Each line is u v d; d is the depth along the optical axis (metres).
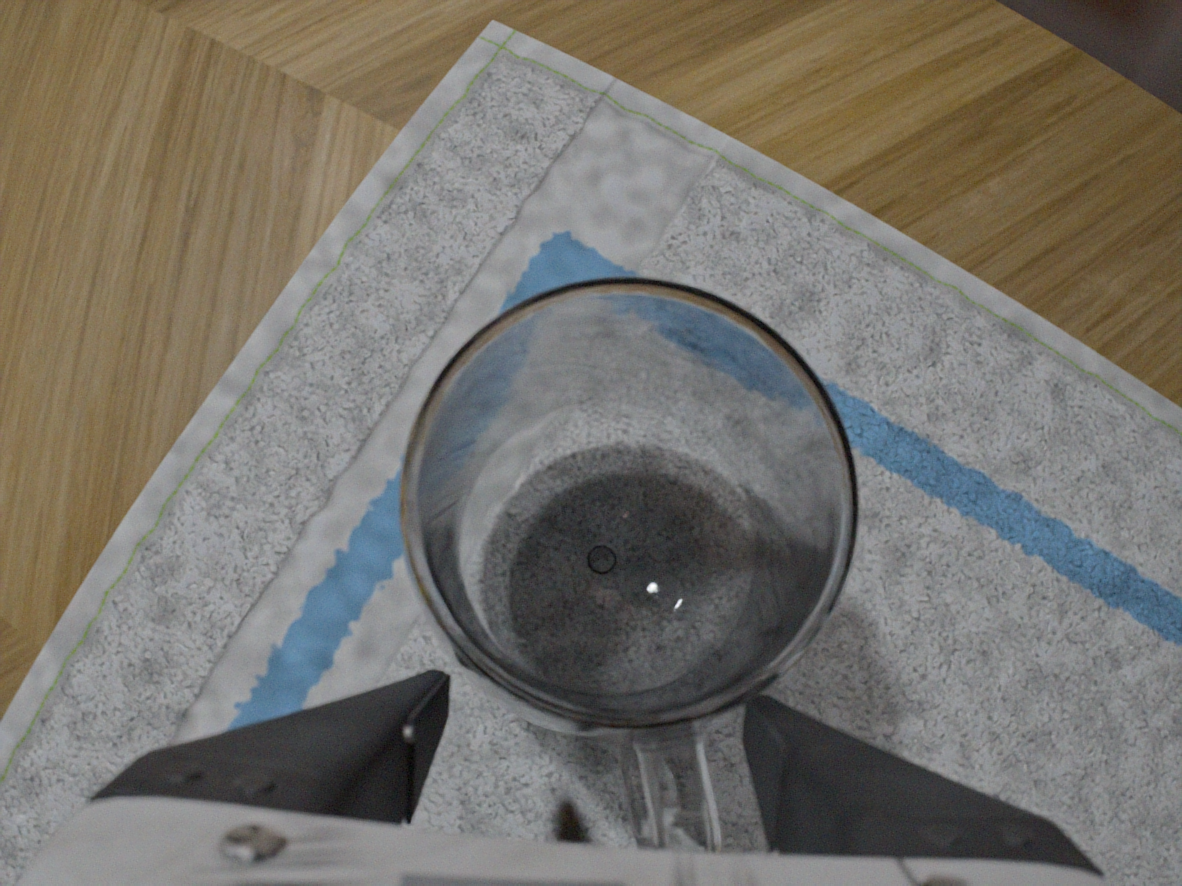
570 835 0.235
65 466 0.257
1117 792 0.243
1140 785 0.243
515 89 0.289
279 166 0.283
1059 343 0.276
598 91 0.290
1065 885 0.078
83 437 0.259
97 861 0.071
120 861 0.071
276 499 0.254
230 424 0.258
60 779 0.231
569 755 0.240
